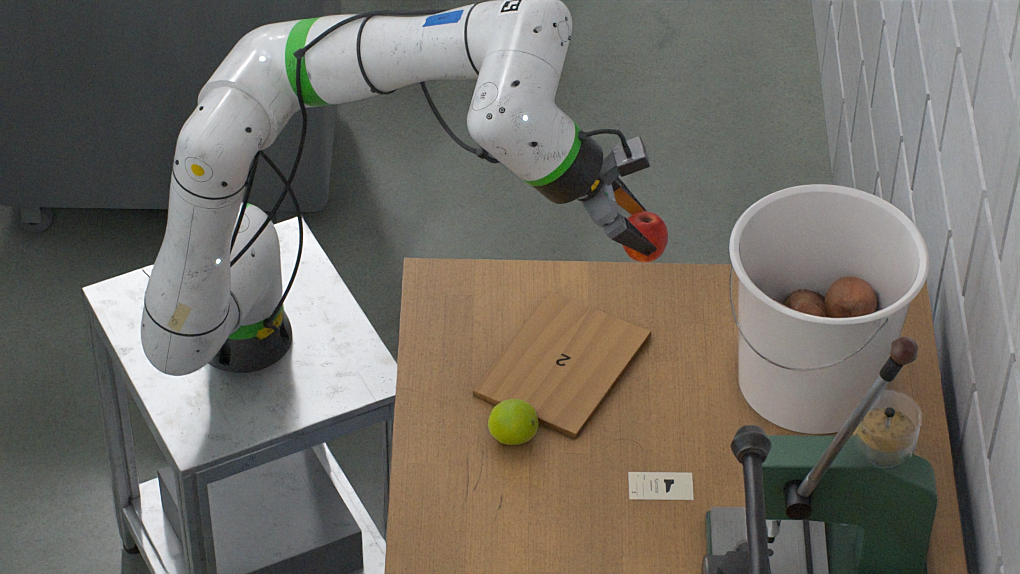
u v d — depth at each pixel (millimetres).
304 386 3924
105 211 5149
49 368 4834
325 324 4020
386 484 4094
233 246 3786
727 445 3582
